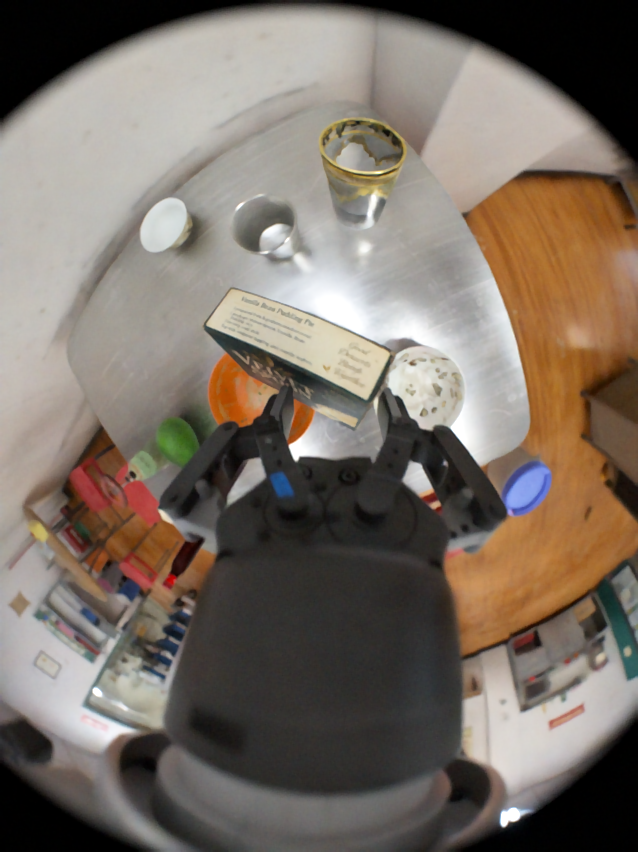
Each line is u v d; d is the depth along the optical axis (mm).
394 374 302
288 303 296
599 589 1396
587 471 938
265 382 202
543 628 1698
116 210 199
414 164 166
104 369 389
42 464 906
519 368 265
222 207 238
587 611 1298
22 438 526
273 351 123
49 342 344
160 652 1543
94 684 1378
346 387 116
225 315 130
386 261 248
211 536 88
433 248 225
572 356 717
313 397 154
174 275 294
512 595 1613
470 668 2254
